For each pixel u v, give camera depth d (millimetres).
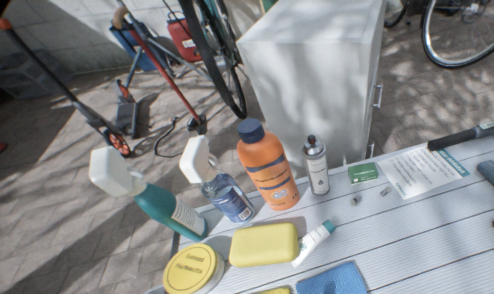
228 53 1339
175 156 1452
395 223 485
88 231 1159
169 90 2016
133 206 1231
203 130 1579
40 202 1309
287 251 414
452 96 1559
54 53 2193
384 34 2315
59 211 1256
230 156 1406
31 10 1948
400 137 1360
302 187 570
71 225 1191
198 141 361
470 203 496
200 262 426
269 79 579
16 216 1261
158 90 2030
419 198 517
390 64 1926
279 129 733
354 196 538
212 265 420
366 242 465
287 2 670
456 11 2368
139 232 1124
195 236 478
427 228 470
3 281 1039
